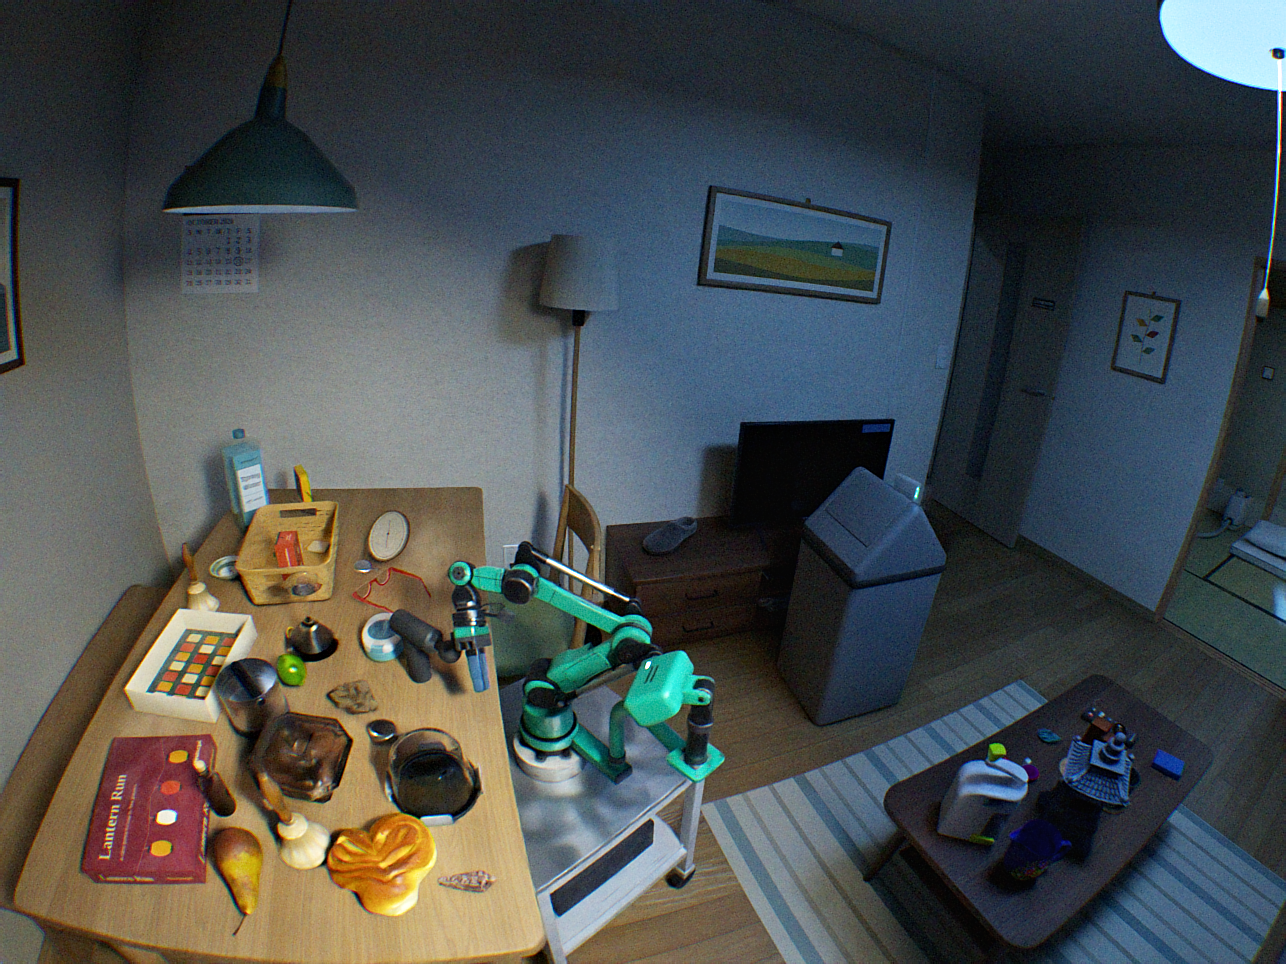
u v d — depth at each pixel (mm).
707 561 1954
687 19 1716
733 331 2135
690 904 1042
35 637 605
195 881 329
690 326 2056
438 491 1571
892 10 1733
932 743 1651
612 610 2073
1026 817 944
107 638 839
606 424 2020
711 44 1779
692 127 1846
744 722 1721
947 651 2180
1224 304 2082
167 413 1294
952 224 2458
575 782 870
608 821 798
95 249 943
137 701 514
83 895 204
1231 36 662
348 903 415
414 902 446
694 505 2274
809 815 1351
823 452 2196
